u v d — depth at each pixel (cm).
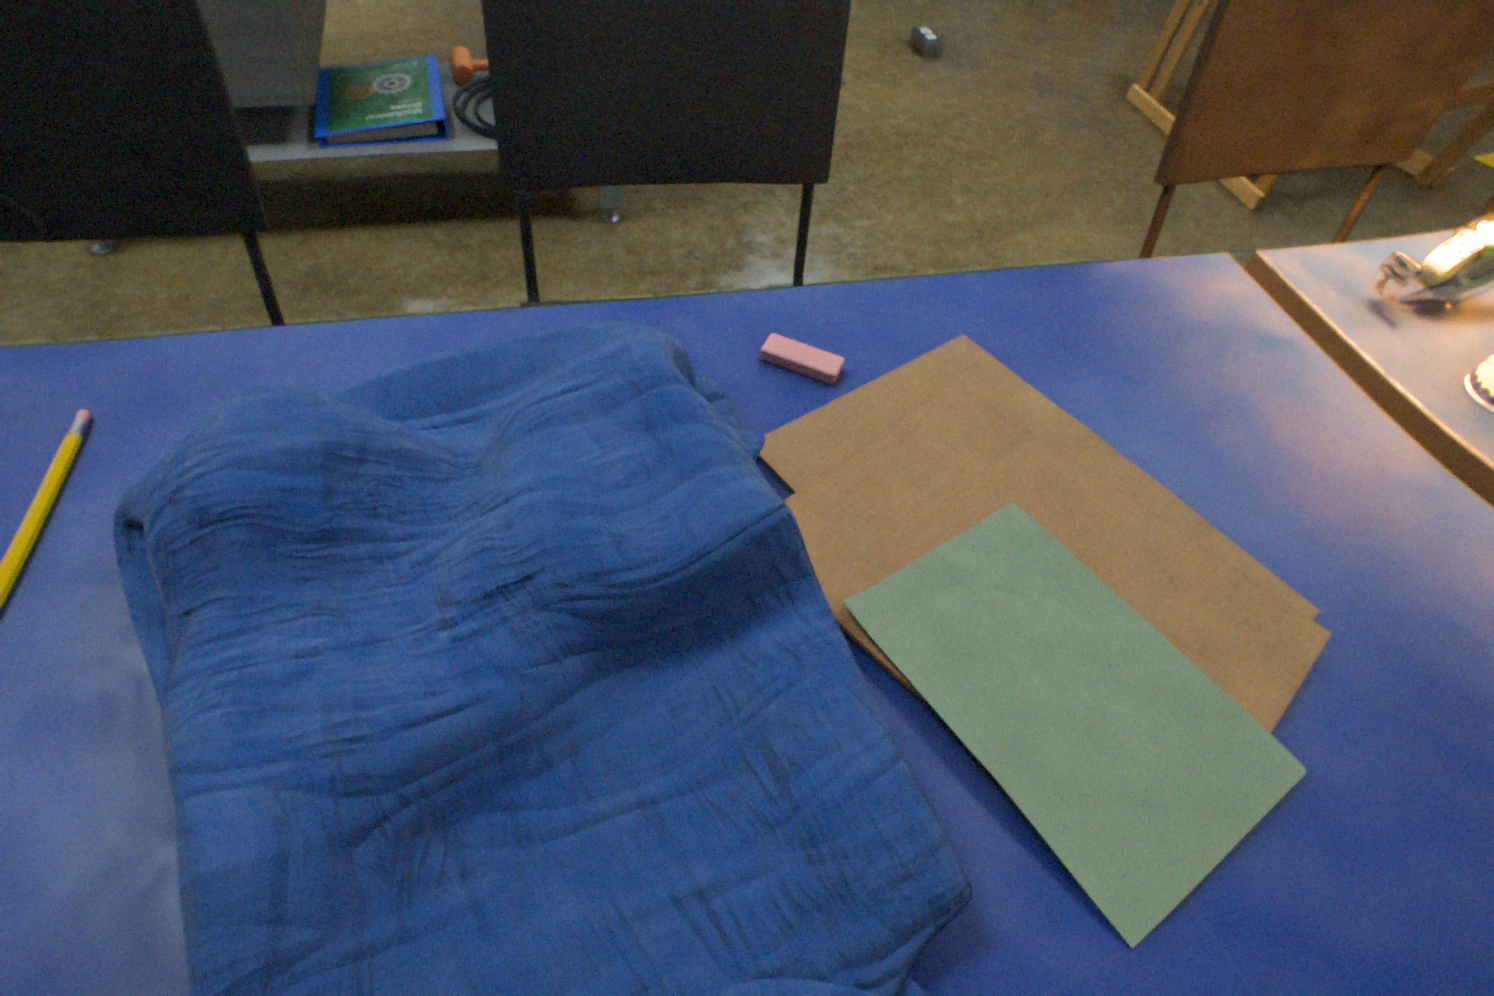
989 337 64.5
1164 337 66.3
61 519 47.5
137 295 169.6
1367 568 53.2
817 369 59.2
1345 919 39.8
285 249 182.5
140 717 40.9
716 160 104.6
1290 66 110.0
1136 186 229.2
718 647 41.9
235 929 29.2
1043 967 37.3
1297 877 40.7
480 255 186.7
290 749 33.9
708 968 34.6
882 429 57.0
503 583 39.4
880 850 35.3
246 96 162.6
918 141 234.4
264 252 181.3
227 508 38.3
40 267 172.3
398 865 34.9
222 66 157.6
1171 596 49.7
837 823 35.8
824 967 34.6
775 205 208.9
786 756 37.7
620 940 35.2
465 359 52.4
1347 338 68.4
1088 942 38.1
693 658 42.0
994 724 43.6
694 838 37.4
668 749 39.8
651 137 101.6
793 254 196.8
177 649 38.0
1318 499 56.7
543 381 51.6
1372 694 47.5
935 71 262.9
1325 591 51.8
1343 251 76.4
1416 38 112.7
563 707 39.2
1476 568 54.0
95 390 53.8
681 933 35.3
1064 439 57.6
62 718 40.5
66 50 79.8
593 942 35.1
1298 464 58.6
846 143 230.5
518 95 94.7
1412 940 39.6
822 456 55.0
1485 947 39.9
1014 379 61.2
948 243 204.6
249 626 37.6
